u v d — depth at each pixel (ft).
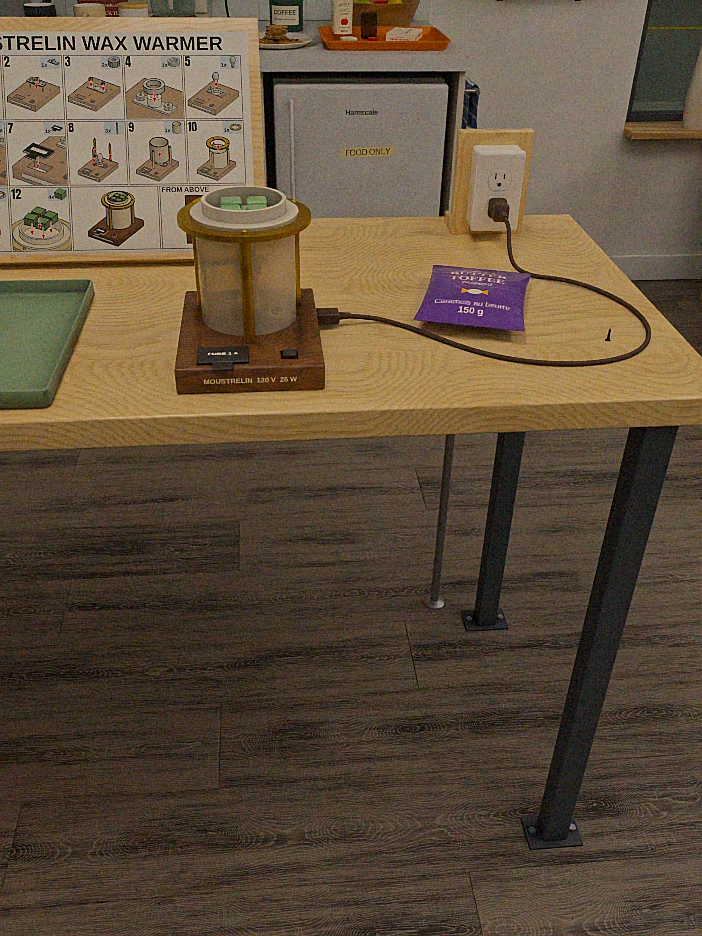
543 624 6.100
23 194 3.893
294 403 2.966
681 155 10.451
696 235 11.053
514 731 5.337
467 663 5.789
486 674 5.712
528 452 7.903
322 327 3.459
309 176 8.149
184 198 3.956
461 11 9.337
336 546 6.766
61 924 4.324
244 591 6.330
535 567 6.599
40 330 3.375
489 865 4.616
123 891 4.468
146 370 3.143
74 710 5.417
